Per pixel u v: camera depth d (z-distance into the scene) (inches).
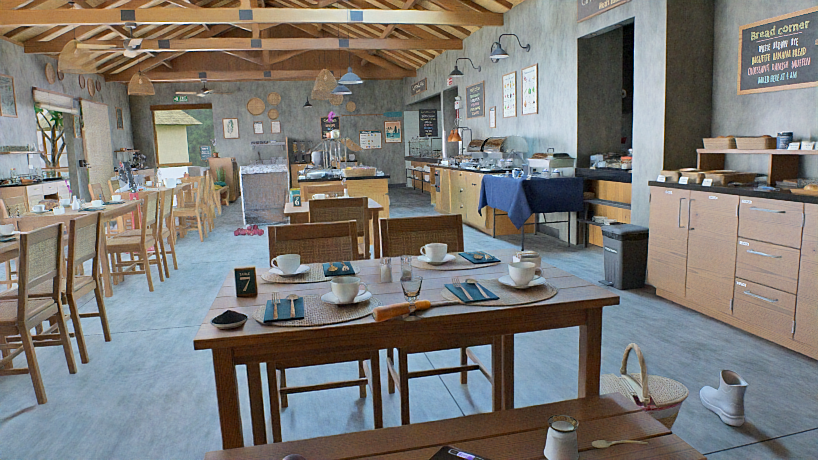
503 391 91.95
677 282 146.93
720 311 136.12
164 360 122.40
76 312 119.29
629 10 192.88
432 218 101.29
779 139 129.48
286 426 91.66
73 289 119.07
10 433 89.82
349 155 589.38
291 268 75.15
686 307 148.22
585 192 239.77
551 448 49.52
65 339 113.85
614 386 82.65
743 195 121.33
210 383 109.59
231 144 566.90
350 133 593.47
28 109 324.89
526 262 67.67
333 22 287.46
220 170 487.68
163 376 113.47
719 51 157.65
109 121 475.33
